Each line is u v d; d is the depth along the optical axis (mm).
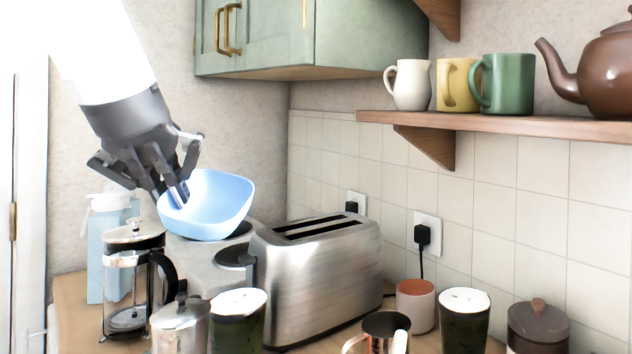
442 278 870
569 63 677
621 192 606
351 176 1125
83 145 1030
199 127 1219
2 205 933
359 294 809
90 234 859
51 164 989
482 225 793
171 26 1162
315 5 718
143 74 436
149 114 443
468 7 837
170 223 477
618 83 451
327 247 760
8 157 938
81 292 912
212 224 475
